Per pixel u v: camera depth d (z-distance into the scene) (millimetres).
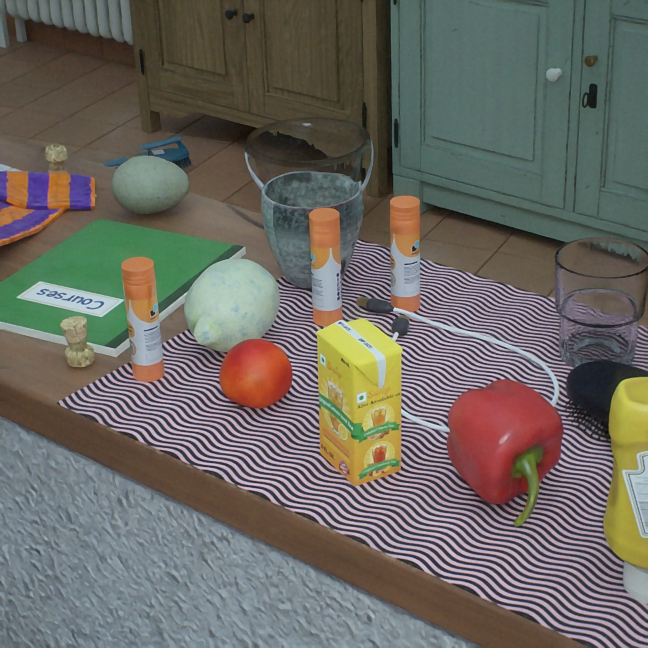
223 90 4211
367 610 1097
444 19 3582
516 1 3437
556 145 3510
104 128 4543
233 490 1062
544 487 1039
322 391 1053
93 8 4946
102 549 1305
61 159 1557
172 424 1131
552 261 3608
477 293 1309
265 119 4150
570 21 3353
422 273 1349
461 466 1011
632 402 860
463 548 980
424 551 978
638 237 3463
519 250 3669
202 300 1192
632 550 902
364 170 4169
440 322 1263
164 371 1200
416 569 968
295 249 1287
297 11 3918
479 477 990
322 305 1254
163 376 1197
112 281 1340
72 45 5255
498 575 953
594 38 3330
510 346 1215
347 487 1047
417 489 1042
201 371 1202
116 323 1267
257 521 1058
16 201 1491
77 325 1198
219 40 4148
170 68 4332
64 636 1411
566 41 3381
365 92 3870
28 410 1198
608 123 3402
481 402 995
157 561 1255
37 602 1419
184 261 1372
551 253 3647
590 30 3329
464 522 1006
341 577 1021
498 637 941
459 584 946
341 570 1017
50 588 1392
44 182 1538
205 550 1203
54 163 1562
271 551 1145
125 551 1282
